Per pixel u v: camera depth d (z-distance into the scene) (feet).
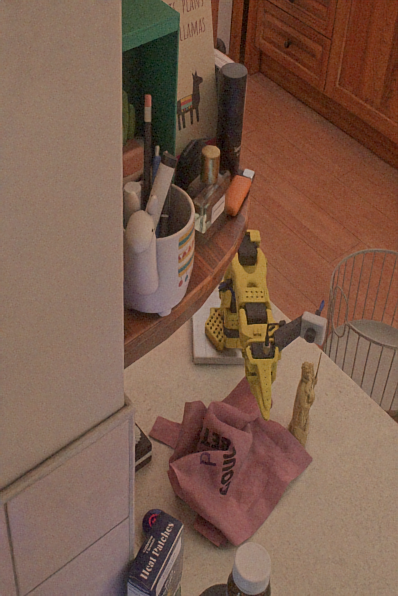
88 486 2.764
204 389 4.825
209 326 5.031
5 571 2.664
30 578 2.787
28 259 2.119
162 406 4.726
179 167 3.202
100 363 2.534
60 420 2.531
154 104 3.071
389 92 11.157
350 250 10.473
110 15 1.931
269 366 3.713
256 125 12.480
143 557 3.218
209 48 3.270
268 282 9.999
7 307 2.148
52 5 1.809
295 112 12.779
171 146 3.065
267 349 3.737
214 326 5.032
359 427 4.664
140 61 3.056
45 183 2.038
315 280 10.052
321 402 4.784
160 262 2.609
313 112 12.797
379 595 3.952
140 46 3.023
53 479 2.607
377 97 11.367
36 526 2.666
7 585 2.710
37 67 1.859
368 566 4.058
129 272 2.551
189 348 5.053
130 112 2.987
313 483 4.390
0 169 1.922
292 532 4.178
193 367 4.944
